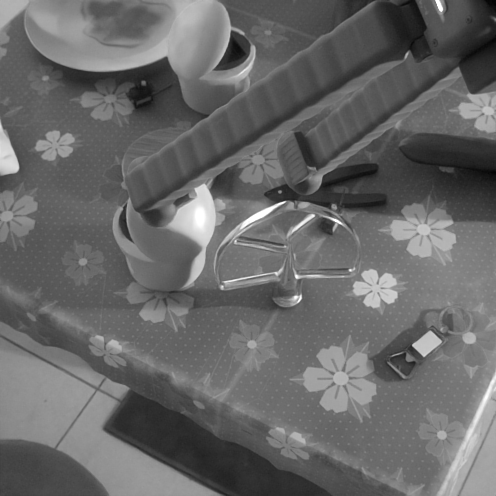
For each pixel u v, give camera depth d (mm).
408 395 799
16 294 863
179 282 853
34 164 957
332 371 814
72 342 865
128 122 990
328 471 780
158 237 785
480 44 476
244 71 948
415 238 897
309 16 1088
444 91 1014
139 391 856
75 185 940
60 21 1080
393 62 501
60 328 852
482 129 981
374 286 865
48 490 1059
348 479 770
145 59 1024
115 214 839
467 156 916
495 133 977
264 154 961
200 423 838
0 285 869
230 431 821
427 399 796
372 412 790
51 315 850
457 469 789
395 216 913
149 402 1601
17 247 895
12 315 892
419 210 917
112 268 880
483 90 491
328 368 815
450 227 905
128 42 1056
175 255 798
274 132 568
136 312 851
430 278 870
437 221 909
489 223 907
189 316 848
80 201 927
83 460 1547
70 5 1097
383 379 808
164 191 641
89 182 942
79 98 1012
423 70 587
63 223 911
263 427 784
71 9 1093
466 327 838
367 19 490
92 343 838
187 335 836
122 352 827
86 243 897
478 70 485
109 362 848
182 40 932
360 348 827
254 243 776
